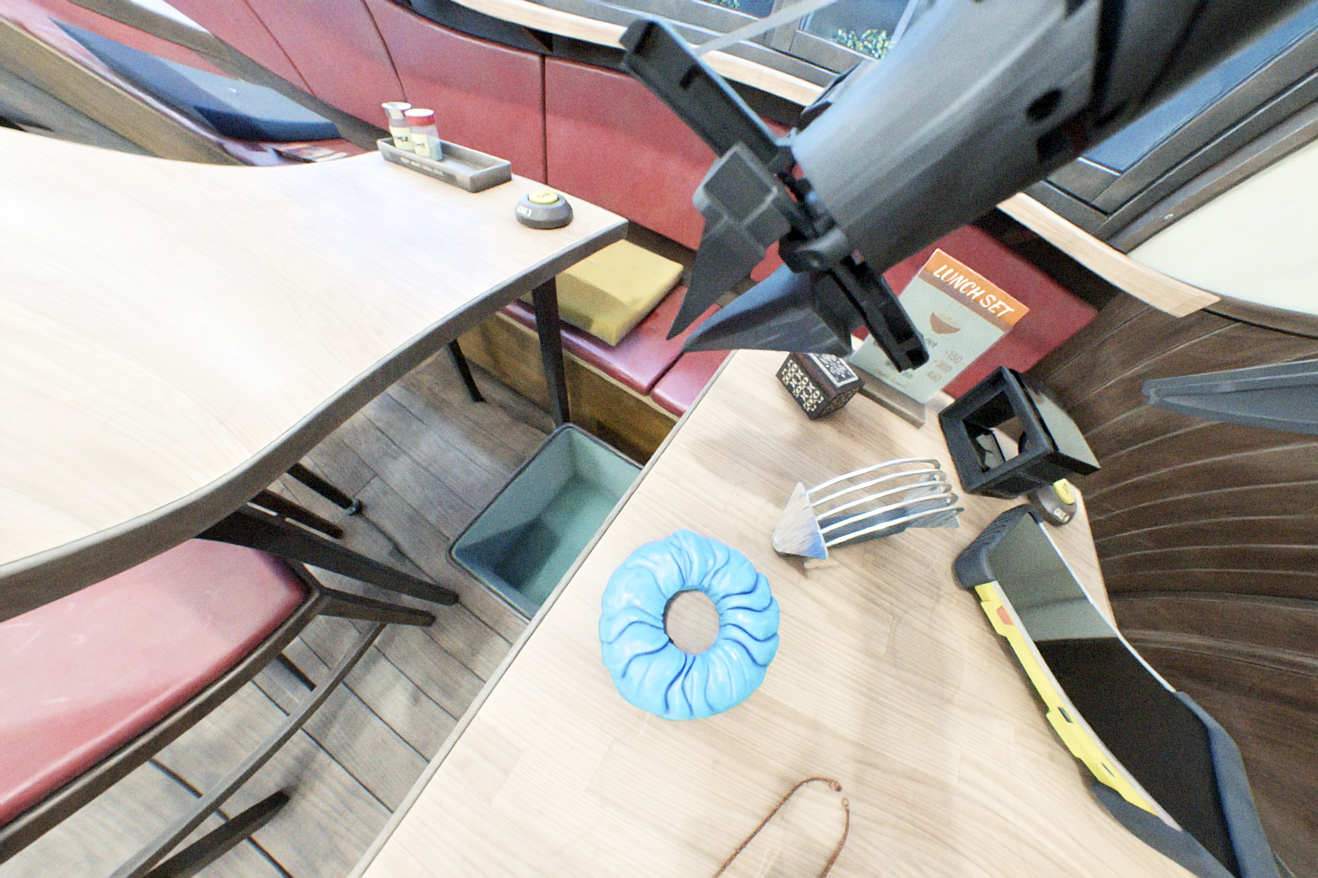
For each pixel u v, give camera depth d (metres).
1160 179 0.404
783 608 0.229
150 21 0.560
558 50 0.620
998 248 0.514
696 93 0.088
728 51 0.541
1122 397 0.580
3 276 0.223
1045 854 0.172
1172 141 0.389
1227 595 0.737
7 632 0.283
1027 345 0.592
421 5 0.666
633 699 0.165
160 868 0.392
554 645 0.187
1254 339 0.452
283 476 0.755
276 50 0.955
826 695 0.203
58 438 0.175
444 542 0.798
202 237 0.286
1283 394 0.124
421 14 0.662
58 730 0.260
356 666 0.603
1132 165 0.411
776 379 0.352
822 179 0.086
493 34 0.642
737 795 0.163
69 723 0.261
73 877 0.446
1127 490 0.692
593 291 0.702
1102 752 0.183
